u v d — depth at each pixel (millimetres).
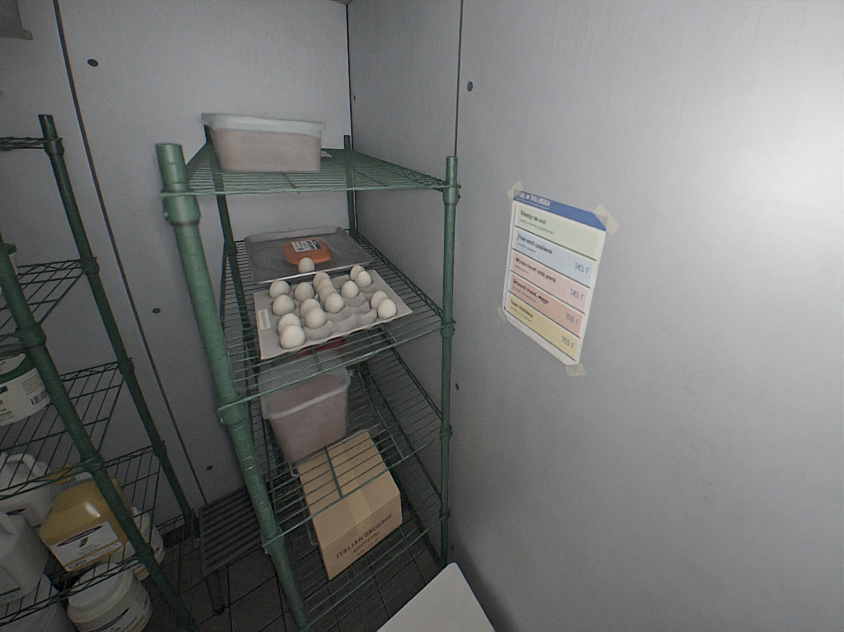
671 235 368
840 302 264
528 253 558
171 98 882
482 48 581
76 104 752
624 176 403
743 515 344
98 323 887
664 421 405
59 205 775
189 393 1102
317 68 1125
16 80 668
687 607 411
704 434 368
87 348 880
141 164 874
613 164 413
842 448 273
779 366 304
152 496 1086
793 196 280
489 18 555
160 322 996
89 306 864
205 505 1156
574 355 508
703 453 372
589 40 414
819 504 290
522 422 646
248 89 1004
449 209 678
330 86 1170
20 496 693
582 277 474
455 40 642
